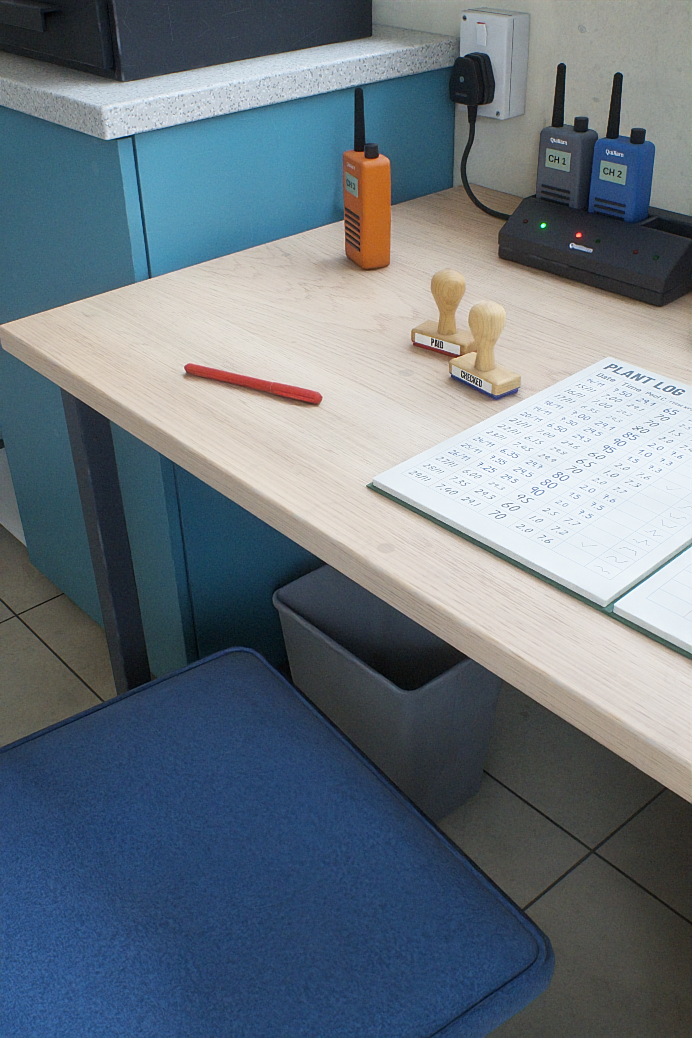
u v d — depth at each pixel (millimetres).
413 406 919
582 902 1377
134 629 1290
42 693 1727
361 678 1340
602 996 1266
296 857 880
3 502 2019
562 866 1425
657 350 1002
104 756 959
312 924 826
